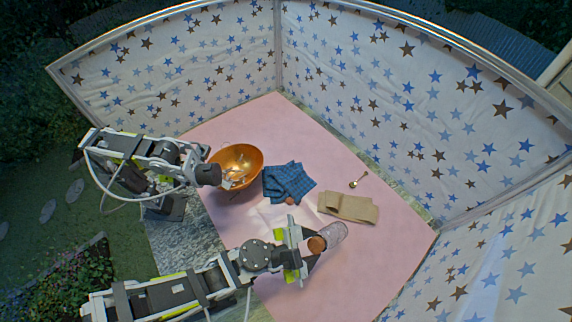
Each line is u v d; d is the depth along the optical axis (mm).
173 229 629
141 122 733
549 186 207
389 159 733
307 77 904
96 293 154
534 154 246
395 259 563
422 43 384
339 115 866
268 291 518
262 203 702
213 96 922
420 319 309
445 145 481
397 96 554
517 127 266
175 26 557
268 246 325
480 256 303
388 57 500
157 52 582
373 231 632
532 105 218
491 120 322
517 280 165
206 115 977
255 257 303
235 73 908
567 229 124
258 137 907
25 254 948
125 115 653
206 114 972
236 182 749
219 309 467
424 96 469
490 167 368
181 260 562
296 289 522
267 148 865
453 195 522
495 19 3116
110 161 360
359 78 648
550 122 193
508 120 281
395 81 529
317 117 998
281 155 841
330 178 771
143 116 722
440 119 458
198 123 976
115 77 524
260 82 1058
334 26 591
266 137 907
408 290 473
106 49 436
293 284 532
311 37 718
